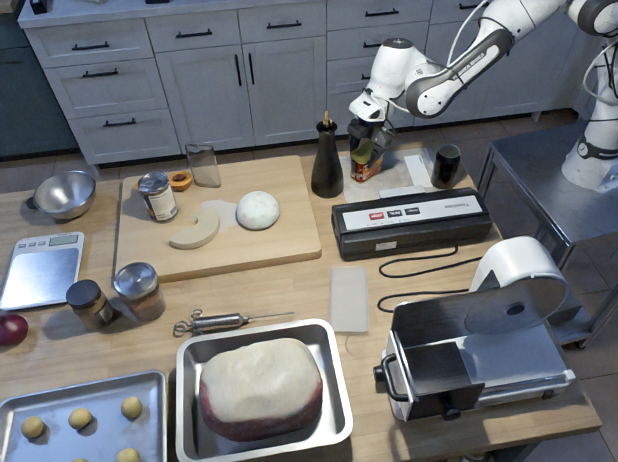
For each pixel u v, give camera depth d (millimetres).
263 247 1262
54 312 1190
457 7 2407
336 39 2427
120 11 2155
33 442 996
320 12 2316
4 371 1096
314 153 2938
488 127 3060
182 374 1013
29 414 1033
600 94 1401
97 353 1119
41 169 2894
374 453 971
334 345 1047
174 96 2513
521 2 1098
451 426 1001
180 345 1127
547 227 1507
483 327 1017
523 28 1119
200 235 1259
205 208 1353
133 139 2672
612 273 2351
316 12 2313
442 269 1248
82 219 1380
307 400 948
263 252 1252
